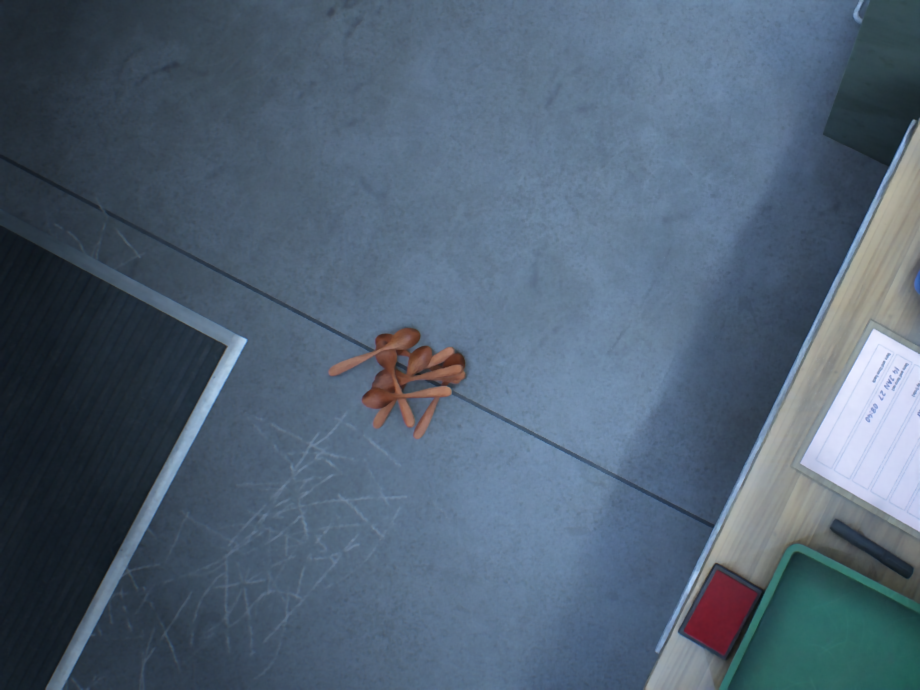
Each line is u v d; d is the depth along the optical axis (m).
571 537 2.511
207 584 2.501
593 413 2.545
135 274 2.591
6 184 2.619
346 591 2.498
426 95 2.641
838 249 2.590
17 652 2.479
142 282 2.588
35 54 2.659
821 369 1.683
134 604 2.496
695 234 2.596
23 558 2.506
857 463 1.659
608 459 2.532
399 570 2.503
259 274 2.589
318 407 2.550
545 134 2.628
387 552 2.508
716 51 2.651
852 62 2.027
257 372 2.561
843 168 2.614
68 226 2.606
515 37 2.658
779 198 2.606
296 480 2.529
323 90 2.644
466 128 2.631
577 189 2.611
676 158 2.619
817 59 2.647
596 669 2.474
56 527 2.515
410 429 2.543
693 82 2.642
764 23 2.659
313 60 2.654
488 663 2.477
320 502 2.523
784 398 1.684
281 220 2.605
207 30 2.665
